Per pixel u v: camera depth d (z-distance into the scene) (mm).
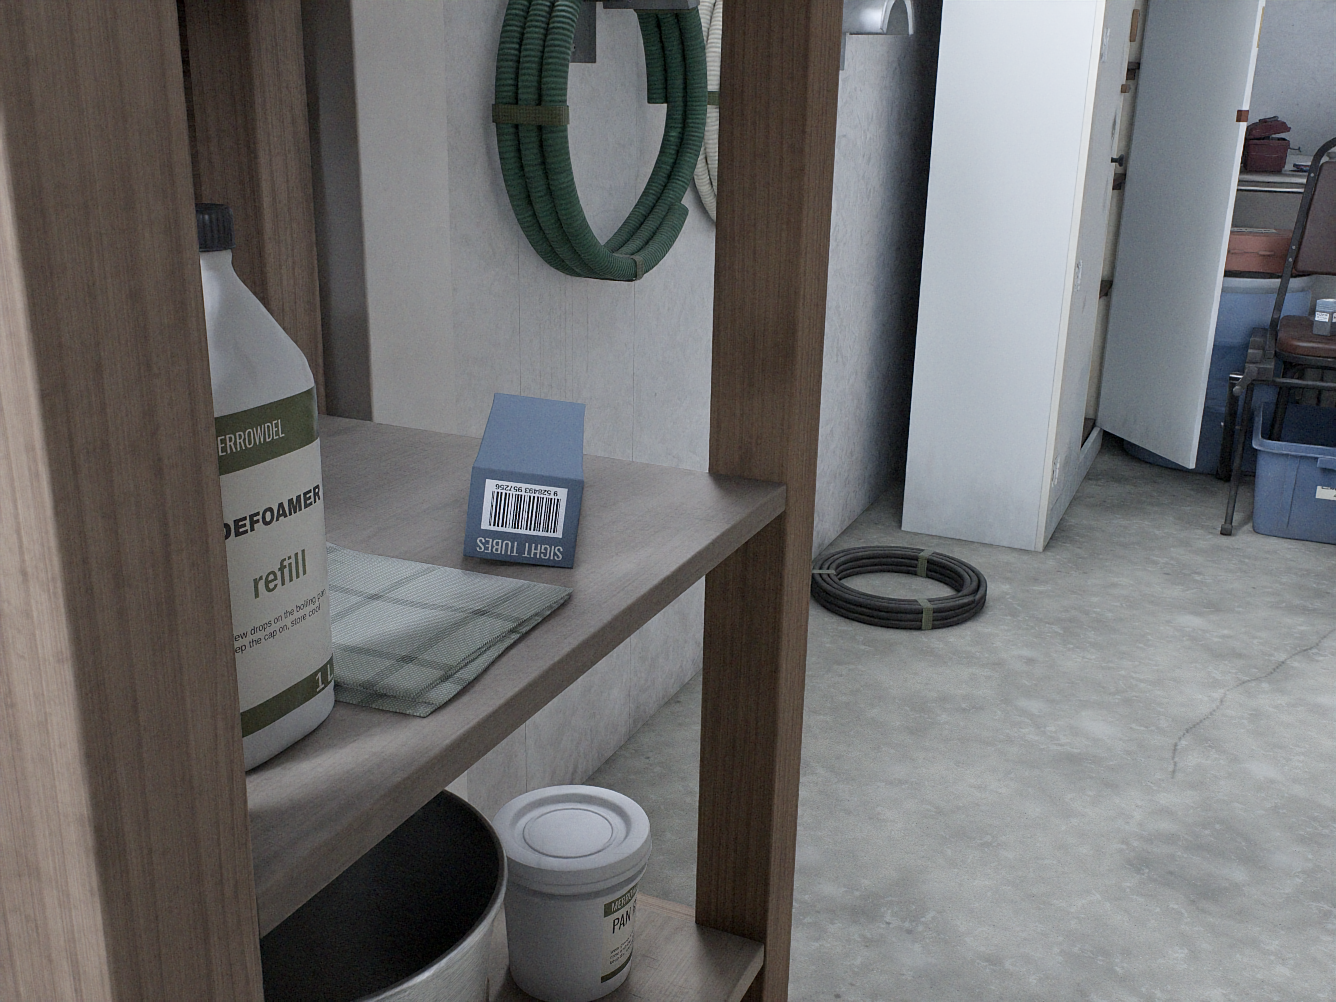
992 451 3342
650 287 2186
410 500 968
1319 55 6382
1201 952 1833
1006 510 3368
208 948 484
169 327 423
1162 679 2662
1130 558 3330
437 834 892
